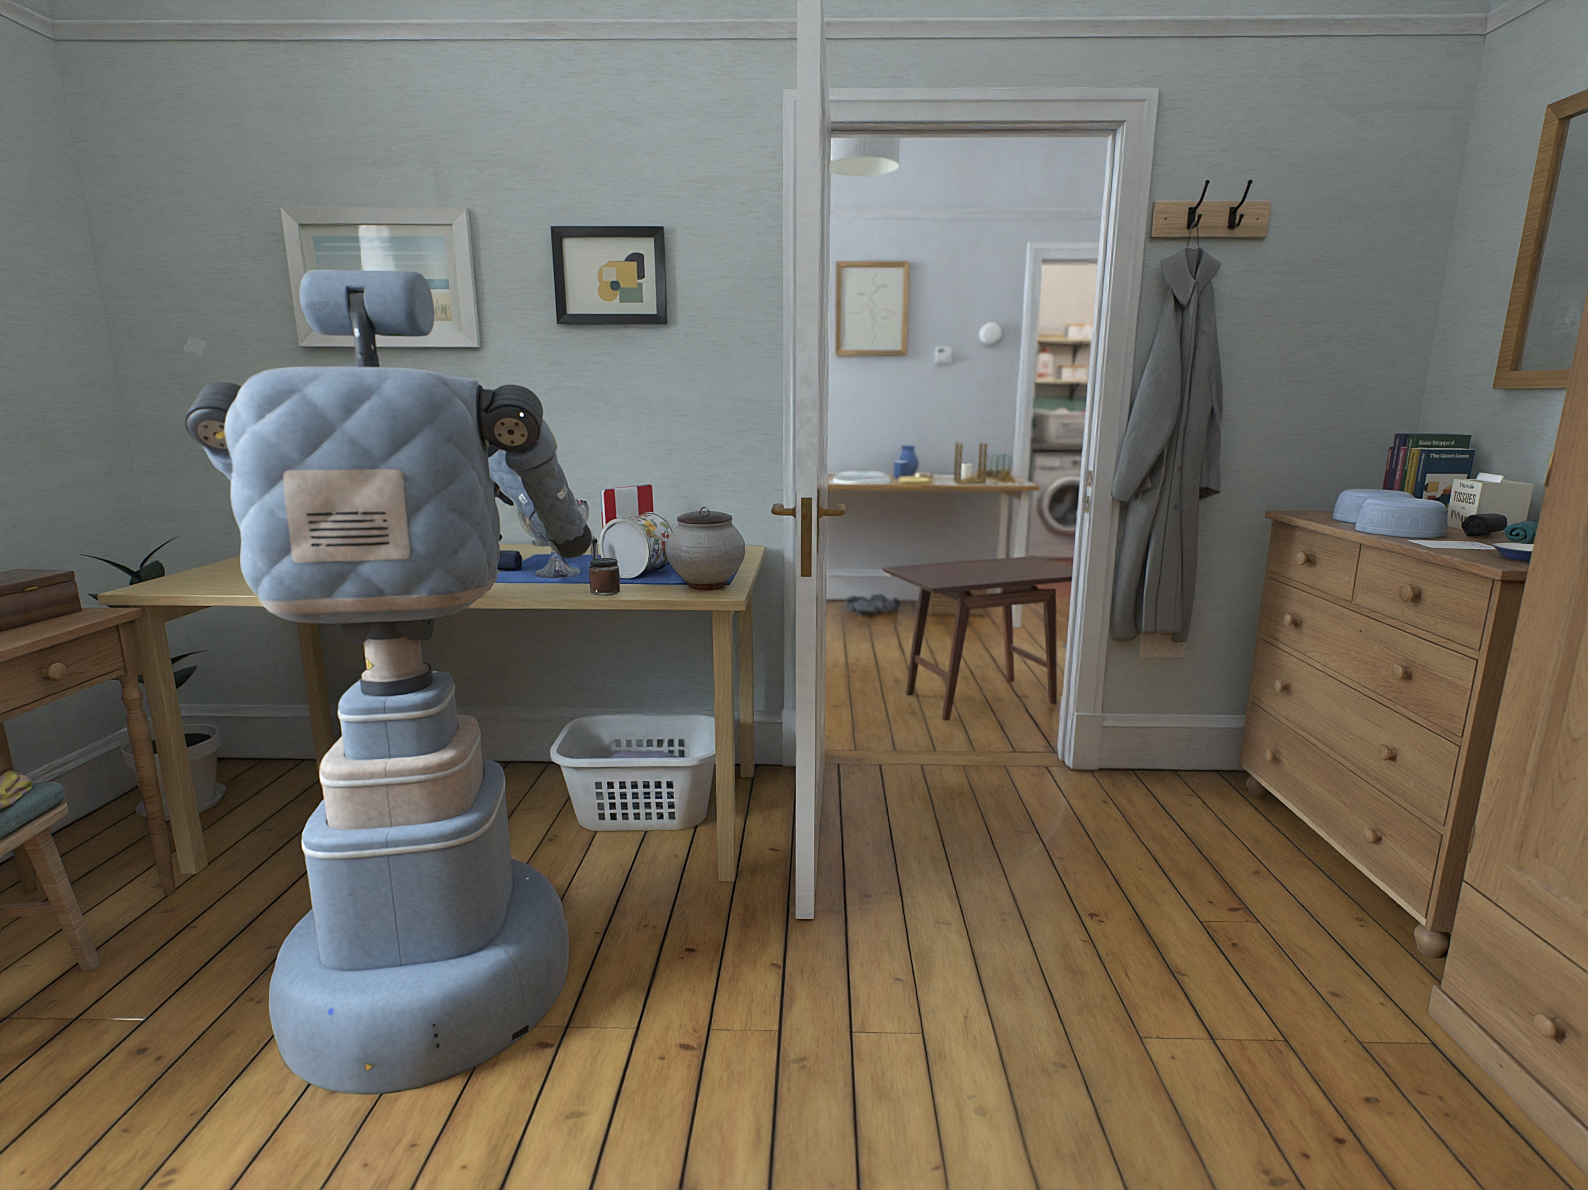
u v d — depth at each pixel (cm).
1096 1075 156.8
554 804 260.1
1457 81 237.1
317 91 243.6
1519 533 190.5
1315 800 228.8
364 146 246.8
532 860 228.6
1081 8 234.7
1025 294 479.1
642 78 241.1
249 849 233.7
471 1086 153.7
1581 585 140.4
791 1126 145.5
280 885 216.6
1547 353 211.4
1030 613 494.3
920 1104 150.1
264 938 195.5
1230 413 259.6
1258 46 236.0
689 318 256.3
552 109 243.5
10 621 180.3
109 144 248.1
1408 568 193.5
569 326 257.5
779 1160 139.0
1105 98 237.7
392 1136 143.3
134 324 260.1
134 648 198.9
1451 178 242.9
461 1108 149.0
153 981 181.1
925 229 474.0
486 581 157.2
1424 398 256.6
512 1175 136.2
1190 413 247.2
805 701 188.9
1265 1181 135.8
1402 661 195.2
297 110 244.9
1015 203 469.8
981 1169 137.6
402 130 245.6
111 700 262.9
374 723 155.2
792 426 260.8
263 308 258.2
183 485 271.6
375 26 237.7
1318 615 228.1
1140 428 251.6
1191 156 242.9
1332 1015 172.4
